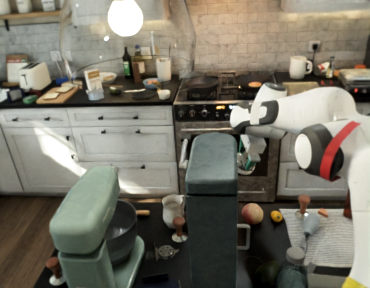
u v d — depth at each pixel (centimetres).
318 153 66.7
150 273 120.1
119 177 296.2
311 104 76.8
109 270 103.6
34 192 324.9
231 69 299.2
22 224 292.6
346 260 119.0
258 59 292.4
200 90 251.6
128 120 267.1
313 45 278.7
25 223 293.5
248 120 99.5
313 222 128.2
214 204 88.9
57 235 91.0
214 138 103.1
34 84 284.6
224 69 299.9
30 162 298.3
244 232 134.2
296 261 85.9
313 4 235.9
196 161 92.8
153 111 261.1
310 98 77.9
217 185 85.4
